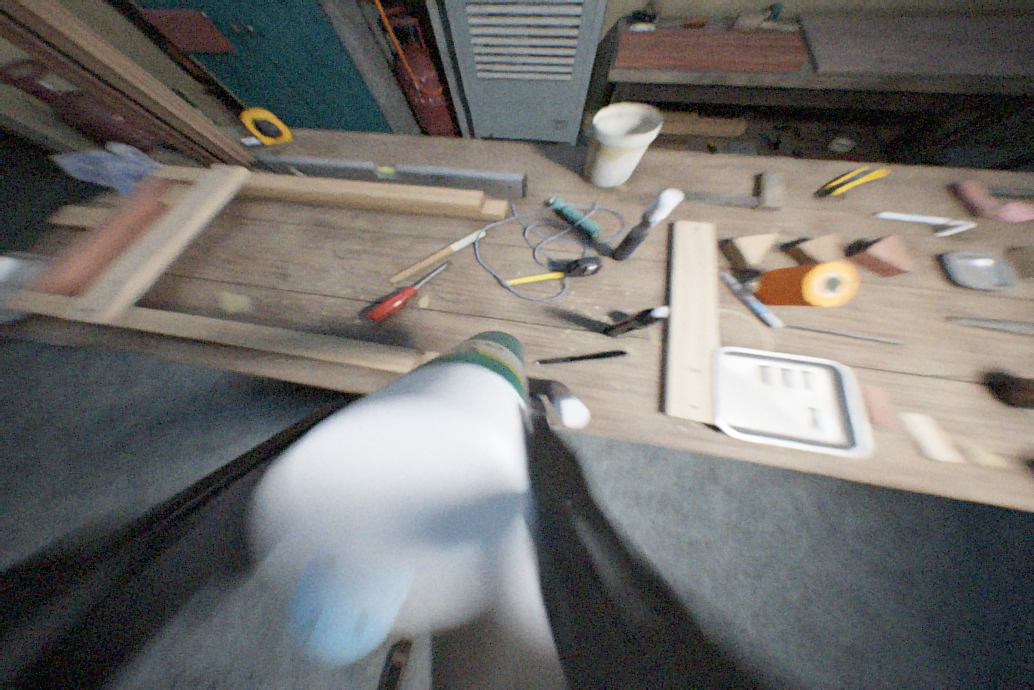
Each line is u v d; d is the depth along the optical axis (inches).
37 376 46.03
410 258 17.86
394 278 16.89
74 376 45.72
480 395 2.62
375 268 17.65
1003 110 37.57
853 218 17.56
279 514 2.05
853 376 13.53
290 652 30.51
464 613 4.05
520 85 44.19
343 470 2.01
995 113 38.25
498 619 3.86
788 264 16.36
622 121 17.42
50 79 48.67
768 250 16.84
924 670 27.80
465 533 2.03
